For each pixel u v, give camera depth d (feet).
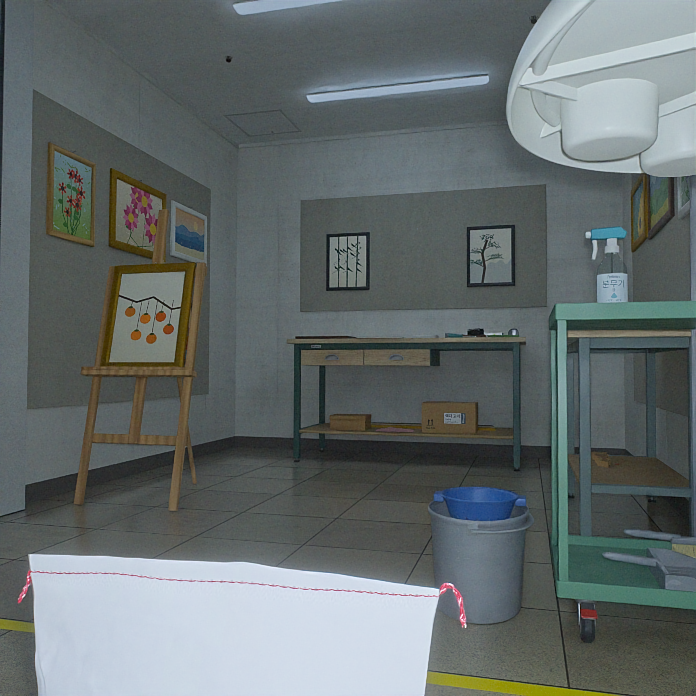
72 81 11.400
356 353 14.621
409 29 11.762
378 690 1.341
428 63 13.074
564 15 1.755
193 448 15.444
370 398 16.745
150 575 1.492
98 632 1.495
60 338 11.020
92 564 1.535
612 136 2.416
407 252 16.581
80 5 11.014
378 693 1.341
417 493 11.222
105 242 12.214
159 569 1.487
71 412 11.331
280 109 15.423
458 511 6.035
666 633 5.328
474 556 5.478
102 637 1.488
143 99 13.519
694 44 2.054
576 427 15.442
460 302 16.198
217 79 13.832
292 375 17.309
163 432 14.197
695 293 6.769
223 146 17.092
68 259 11.223
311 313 17.227
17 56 9.728
